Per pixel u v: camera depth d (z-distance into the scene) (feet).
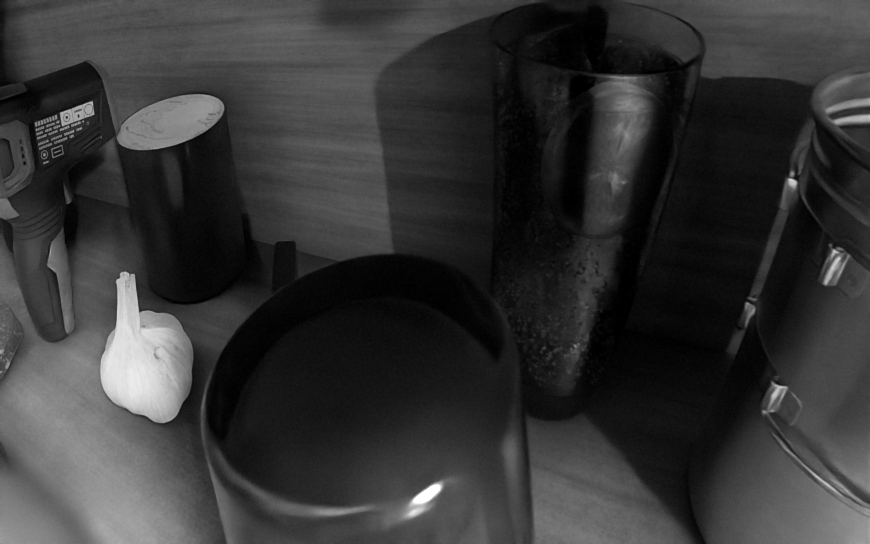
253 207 1.176
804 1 0.268
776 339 0.239
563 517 0.431
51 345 1.154
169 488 0.750
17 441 0.939
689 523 0.326
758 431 0.248
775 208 0.340
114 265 1.341
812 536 0.181
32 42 1.622
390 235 0.906
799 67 0.288
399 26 0.751
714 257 0.421
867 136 0.203
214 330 1.014
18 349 1.179
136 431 0.871
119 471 0.810
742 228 0.381
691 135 0.419
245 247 1.204
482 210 0.733
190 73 1.171
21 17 1.614
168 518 0.705
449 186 0.772
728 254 0.403
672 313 0.488
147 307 1.153
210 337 1.002
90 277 1.333
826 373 0.183
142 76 1.300
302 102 0.965
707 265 0.431
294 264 0.805
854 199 0.166
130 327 0.854
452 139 0.741
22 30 1.639
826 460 0.176
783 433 0.219
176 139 0.992
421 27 0.720
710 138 0.398
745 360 0.283
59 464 0.862
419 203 0.832
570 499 0.441
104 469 0.823
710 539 0.289
